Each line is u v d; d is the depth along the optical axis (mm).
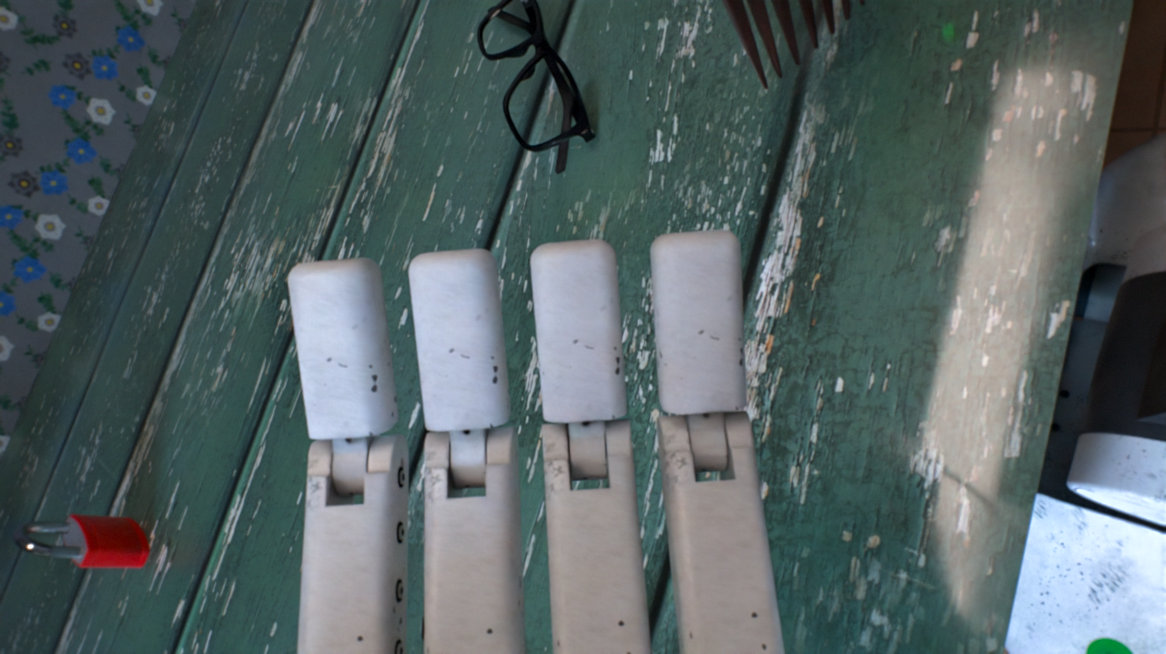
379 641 101
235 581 421
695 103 331
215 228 577
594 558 103
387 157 464
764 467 261
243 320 507
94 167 722
